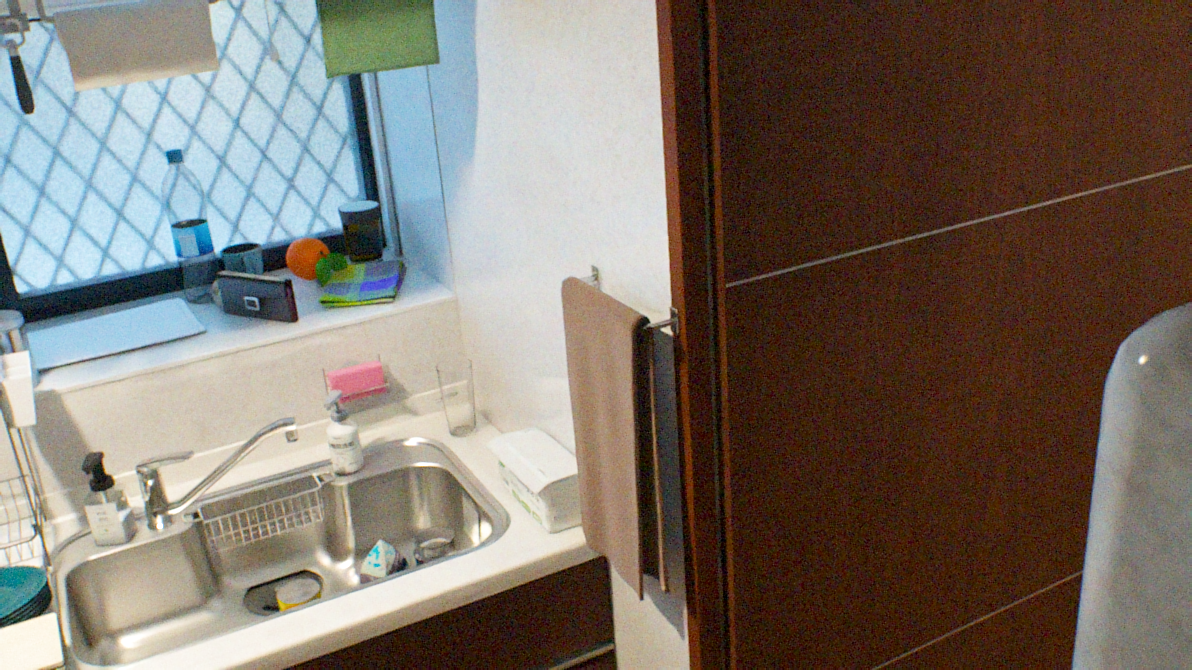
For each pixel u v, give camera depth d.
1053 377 1.847
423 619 1.794
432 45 1.850
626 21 1.429
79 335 2.252
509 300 2.067
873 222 1.551
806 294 1.532
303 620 1.728
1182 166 1.841
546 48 1.663
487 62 1.886
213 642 1.691
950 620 1.917
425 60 1.851
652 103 1.419
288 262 2.458
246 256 2.428
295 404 2.251
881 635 1.839
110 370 2.088
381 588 1.795
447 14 2.002
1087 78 1.668
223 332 2.238
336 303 2.324
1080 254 1.784
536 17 1.669
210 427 2.181
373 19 1.789
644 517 1.652
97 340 2.217
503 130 1.894
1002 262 1.702
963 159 1.596
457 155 2.134
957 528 1.848
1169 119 1.789
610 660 2.008
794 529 1.663
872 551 1.763
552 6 1.611
